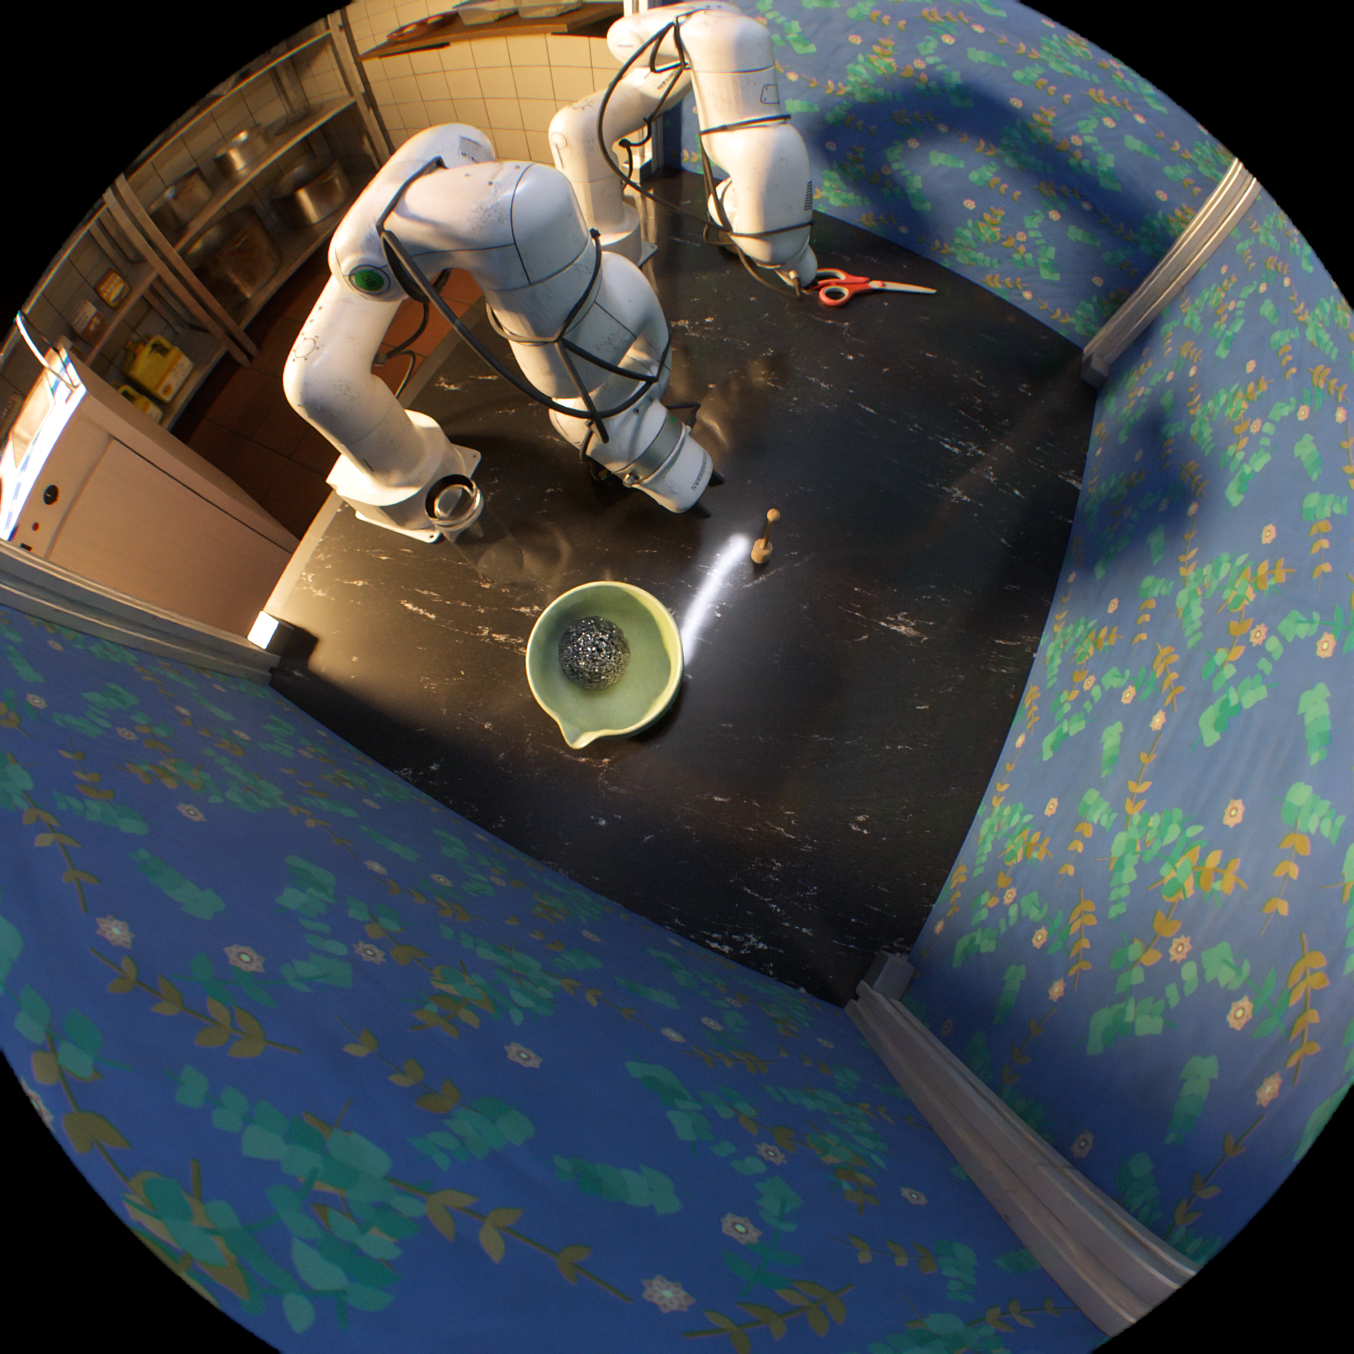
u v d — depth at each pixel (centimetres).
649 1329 9.8
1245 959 19.3
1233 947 20.7
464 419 67.1
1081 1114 24.5
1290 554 25.3
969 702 63.1
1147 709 39.1
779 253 48.1
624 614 60.8
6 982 5.6
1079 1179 19.9
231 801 29.3
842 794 61.5
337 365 39.4
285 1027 15.7
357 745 61.3
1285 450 26.2
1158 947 26.9
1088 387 70.4
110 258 79.7
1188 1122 16.3
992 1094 33.0
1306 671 22.0
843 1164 24.4
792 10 35.3
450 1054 20.5
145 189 68.2
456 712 62.0
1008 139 43.8
